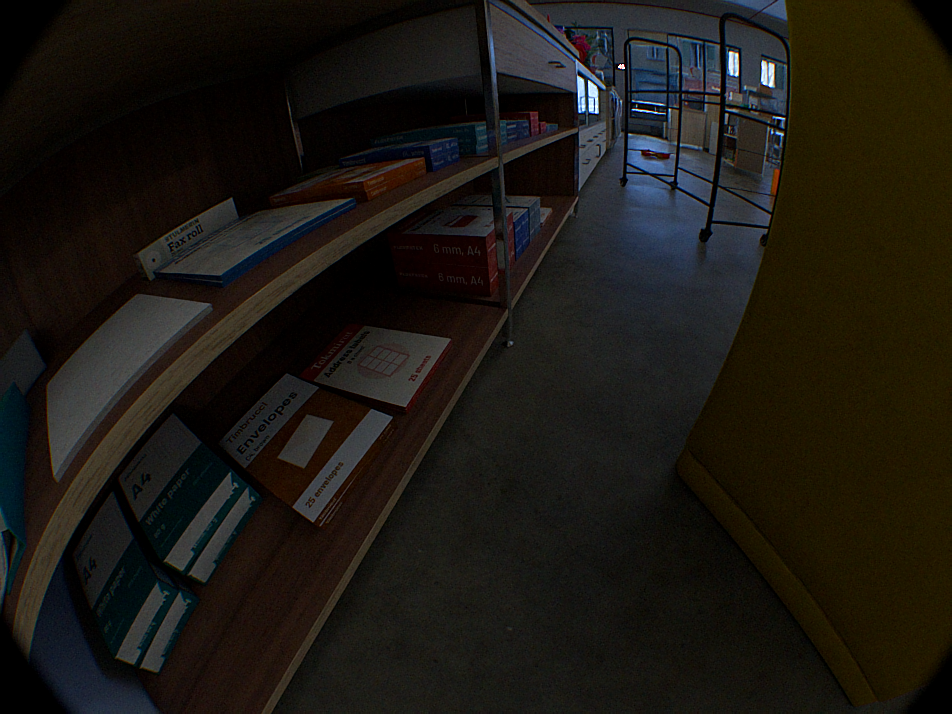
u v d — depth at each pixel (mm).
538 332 1034
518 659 399
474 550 558
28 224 160
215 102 504
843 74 120
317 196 458
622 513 583
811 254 267
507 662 396
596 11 5882
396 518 615
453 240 886
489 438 753
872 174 152
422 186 470
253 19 291
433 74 591
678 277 1251
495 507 624
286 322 942
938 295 113
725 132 3889
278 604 362
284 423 602
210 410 688
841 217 212
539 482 658
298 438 572
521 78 710
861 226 191
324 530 468
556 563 526
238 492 448
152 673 183
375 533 481
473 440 752
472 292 973
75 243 297
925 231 111
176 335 205
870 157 145
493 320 871
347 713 311
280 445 560
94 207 319
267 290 258
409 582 514
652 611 427
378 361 750
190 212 564
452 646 422
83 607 177
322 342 864
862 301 216
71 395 155
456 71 574
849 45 87
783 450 364
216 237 413
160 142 418
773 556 383
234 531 436
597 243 1534
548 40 823
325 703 319
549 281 1271
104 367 182
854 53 89
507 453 719
